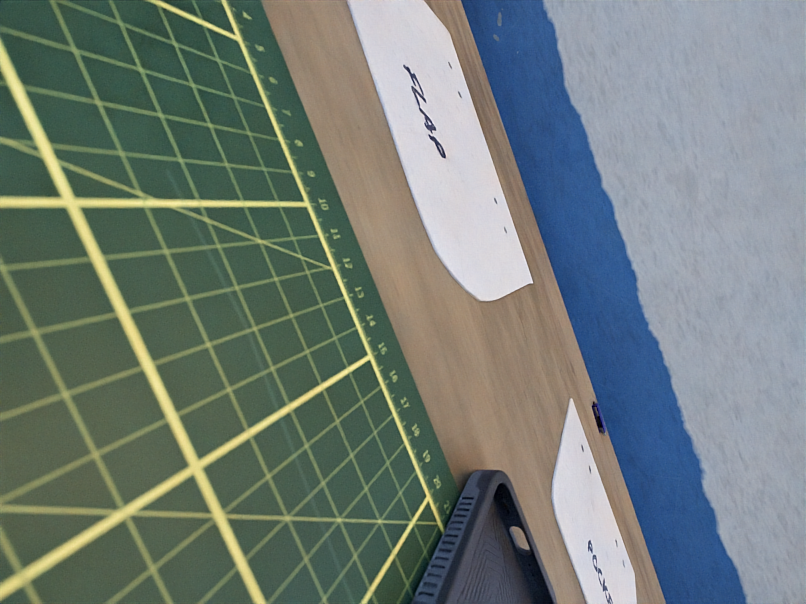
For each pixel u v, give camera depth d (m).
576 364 0.357
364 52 0.155
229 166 0.079
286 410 0.074
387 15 0.187
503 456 0.158
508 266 0.245
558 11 0.388
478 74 0.356
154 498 0.052
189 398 0.059
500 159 0.329
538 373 0.238
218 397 0.063
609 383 0.436
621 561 0.277
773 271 0.338
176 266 0.064
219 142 0.078
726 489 0.393
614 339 0.423
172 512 0.053
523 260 0.287
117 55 0.065
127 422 0.052
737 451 0.381
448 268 0.163
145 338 0.057
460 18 0.359
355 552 0.078
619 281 0.408
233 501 0.061
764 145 0.325
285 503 0.068
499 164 0.319
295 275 0.086
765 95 0.318
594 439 0.328
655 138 0.366
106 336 0.053
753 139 0.328
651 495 0.436
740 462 0.381
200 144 0.074
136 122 0.065
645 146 0.371
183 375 0.060
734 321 0.361
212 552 0.056
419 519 0.098
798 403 0.347
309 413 0.078
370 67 0.154
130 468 0.051
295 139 0.099
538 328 0.272
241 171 0.081
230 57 0.088
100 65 0.062
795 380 0.345
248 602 0.058
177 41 0.077
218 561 0.056
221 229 0.073
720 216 0.351
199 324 0.064
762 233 0.337
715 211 0.352
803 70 0.303
